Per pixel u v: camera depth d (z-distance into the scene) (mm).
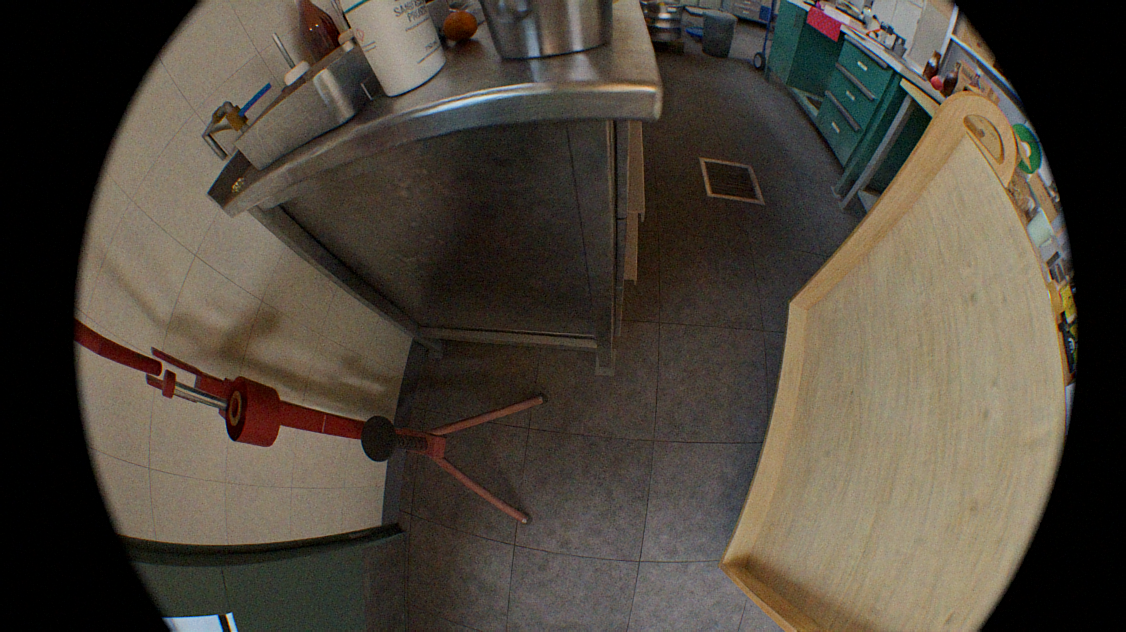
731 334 1017
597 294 554
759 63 1740
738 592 687
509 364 1064
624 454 917
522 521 841
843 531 370
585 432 955
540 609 743
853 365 563
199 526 179
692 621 670
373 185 373
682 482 863
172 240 179
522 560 816
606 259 448
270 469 420
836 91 915
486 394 1033
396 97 227
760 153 1355
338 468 649
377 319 837
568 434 958
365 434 548
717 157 1353
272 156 240
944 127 177
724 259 1127
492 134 266
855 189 1029
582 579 777
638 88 181
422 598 764
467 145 279
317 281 588
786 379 847
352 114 227
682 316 1061
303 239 470
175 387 131
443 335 931
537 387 1024
